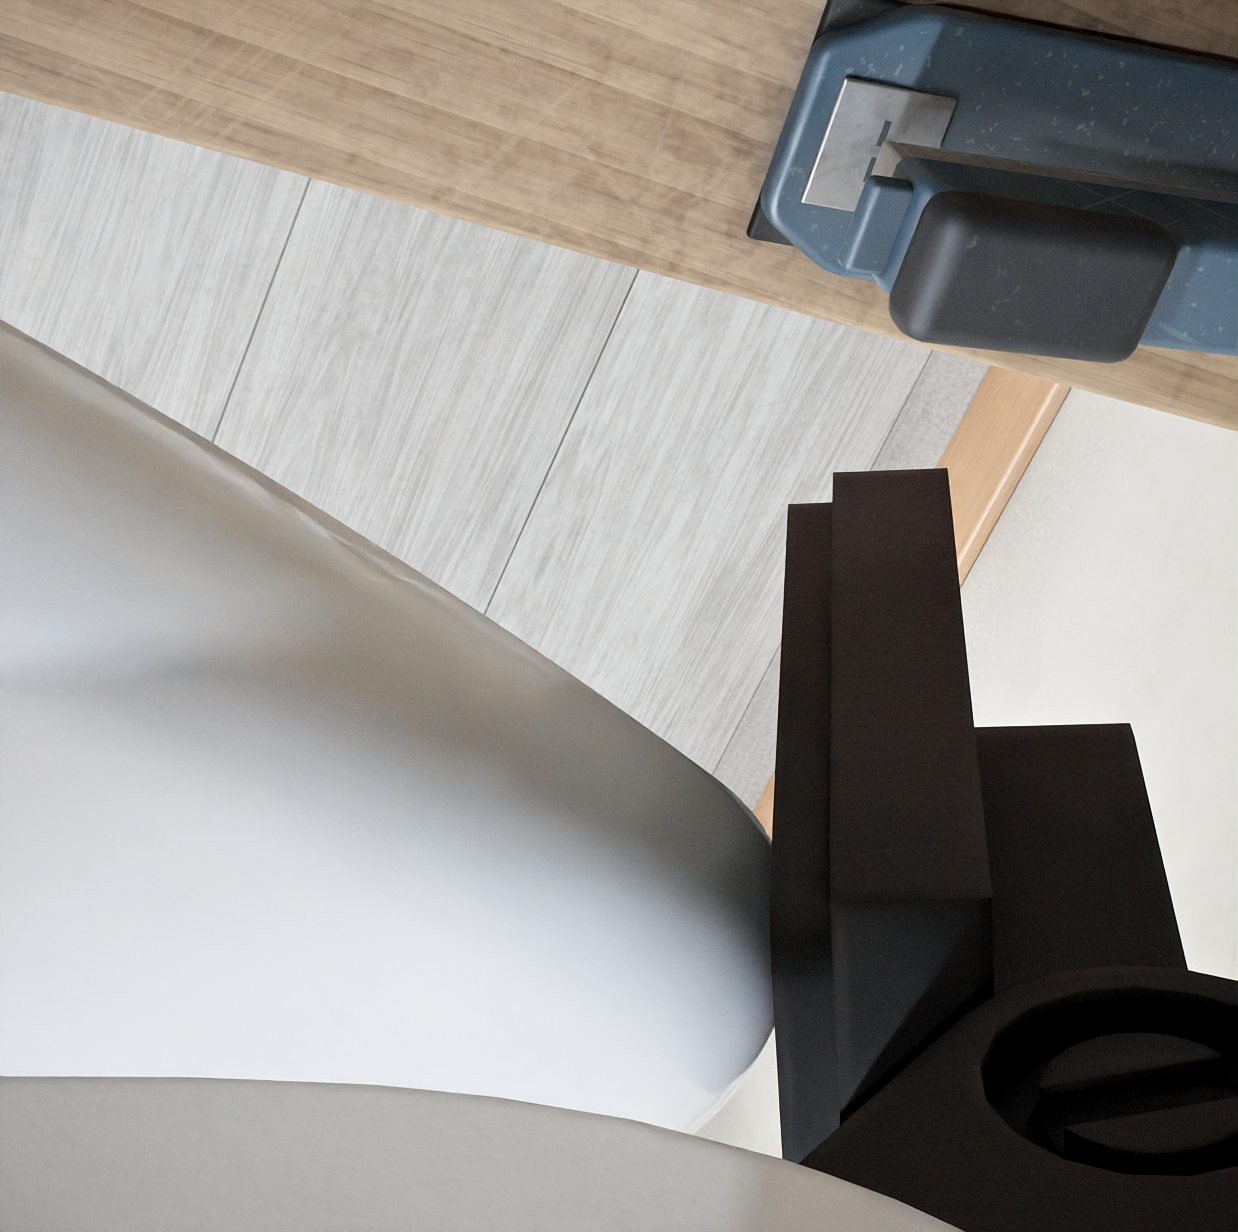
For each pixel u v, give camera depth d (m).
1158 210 0.478
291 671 0.095
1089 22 0.506
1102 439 1.410
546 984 0.104
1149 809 0.101
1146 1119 0.074
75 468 0.091
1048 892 0.096
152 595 0.092
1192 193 0.503
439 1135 0.051
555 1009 0.105
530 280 1.402
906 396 1.506
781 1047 0.085
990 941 0.081
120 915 0.099
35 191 1.306
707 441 1.491
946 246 0.446
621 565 1.526
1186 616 1.313
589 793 0.103
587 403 1.456
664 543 1.525
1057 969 0.091
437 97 0.482
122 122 0.471
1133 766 0.104
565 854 0.102
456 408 1.437
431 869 0.100
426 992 0.104
